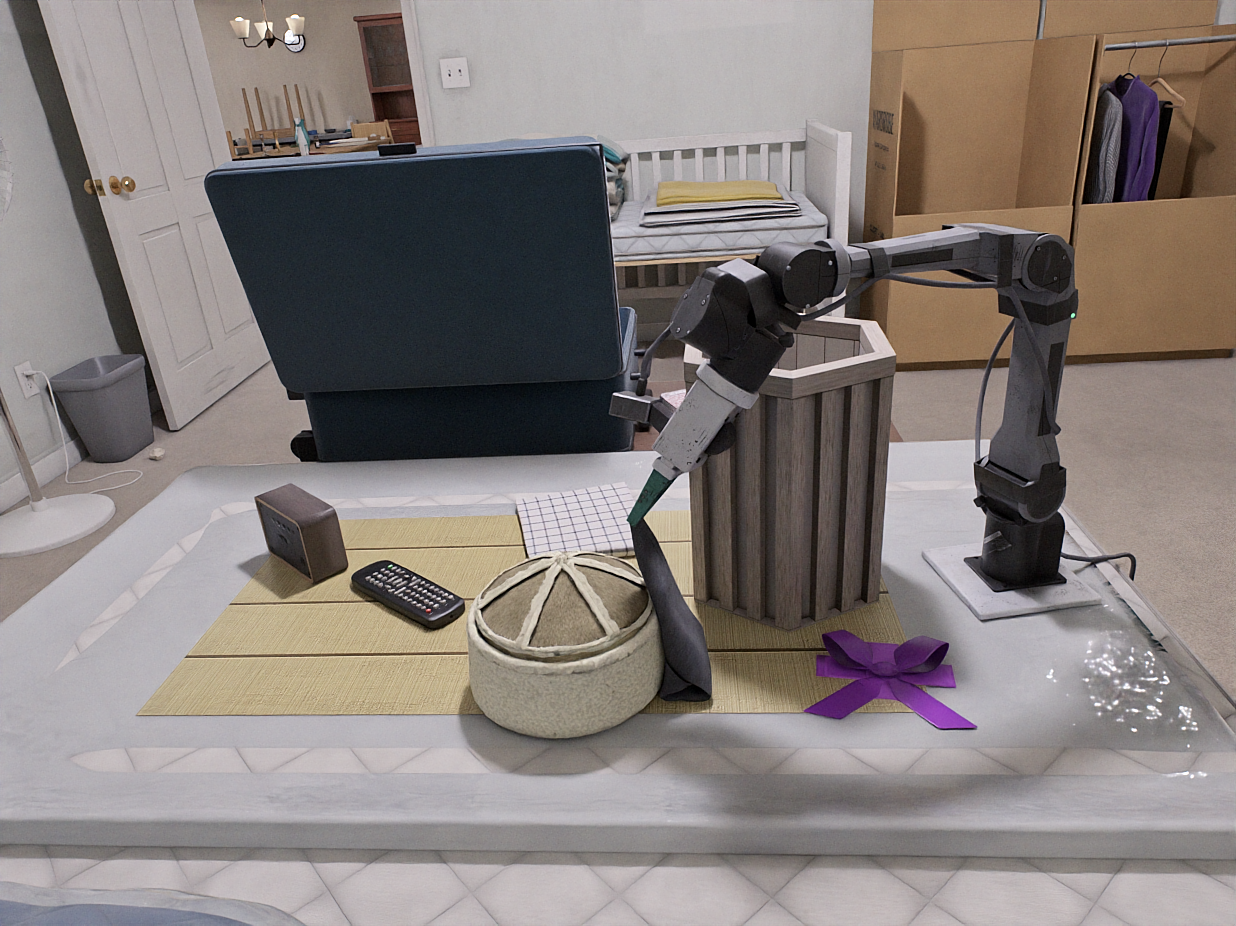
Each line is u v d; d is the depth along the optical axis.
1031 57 3.346
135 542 1.359
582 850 0.757
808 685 0.928
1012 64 3.361
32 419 2.917
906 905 0.685
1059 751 0.821
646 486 0.875
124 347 3.401
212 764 0.889
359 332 1.511
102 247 3.294
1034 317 0.919
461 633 1.063
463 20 3.492
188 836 0.804
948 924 0.668
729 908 0.694
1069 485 2.408
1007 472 1.019
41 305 2.975
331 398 1.660
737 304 0.790
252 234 1.405
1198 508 2.242
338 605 1.142
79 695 1.011
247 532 1.362
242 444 3.163
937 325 3.237
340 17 9.838
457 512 1.373
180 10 3.481
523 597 0.894
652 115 3.586
